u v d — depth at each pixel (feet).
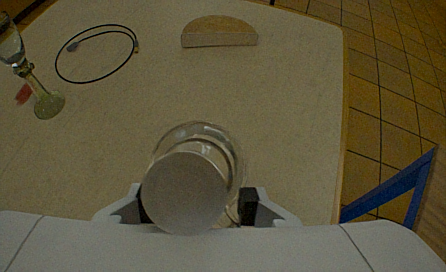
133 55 1.371
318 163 1.081
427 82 5.144
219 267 0.255
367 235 0.305
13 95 1.205
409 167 1.338
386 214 3.455
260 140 1.124
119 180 0.997
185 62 1.351
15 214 0.285
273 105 1.228
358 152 3.992
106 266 0.237
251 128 1.154
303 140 1.136
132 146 1.078
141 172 1.021
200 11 1.625
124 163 1.036
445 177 0.999
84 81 1.262
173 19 1.565
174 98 1.220
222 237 0.298
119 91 1.231
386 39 5.871
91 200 0.946
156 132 1.119
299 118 1.197
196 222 0.295
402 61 5.437
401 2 7.491
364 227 0.322
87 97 1.206
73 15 1.609
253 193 0.452
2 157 1.008
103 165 1.026
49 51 1.395
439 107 4.739
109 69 1.310
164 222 0.294
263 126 1.162
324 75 1.364
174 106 1.195
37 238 0.253
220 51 1.410
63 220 0.295
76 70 1.304
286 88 1.291
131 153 1.061
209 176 0.294
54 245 0.250
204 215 0.295
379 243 0.290
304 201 0.992
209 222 0.295
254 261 0.265
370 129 4.251
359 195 3.604
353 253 0.275
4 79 1.271
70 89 1.231
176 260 0.259
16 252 0.225
